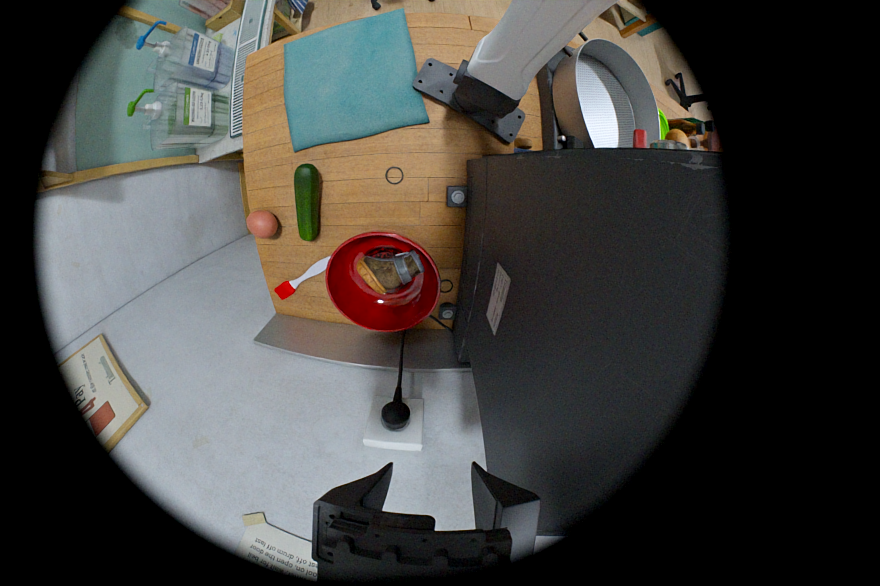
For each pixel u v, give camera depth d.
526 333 0.126
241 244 1.143
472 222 0.307
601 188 0.060
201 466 0.107
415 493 0.134
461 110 0.293
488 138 0.315
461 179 0.347
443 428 0.235
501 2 0.645
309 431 0.230
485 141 0.318
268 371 0.342
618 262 0.050
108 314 0.314
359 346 0.417
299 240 0.432
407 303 0.414
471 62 0.148
